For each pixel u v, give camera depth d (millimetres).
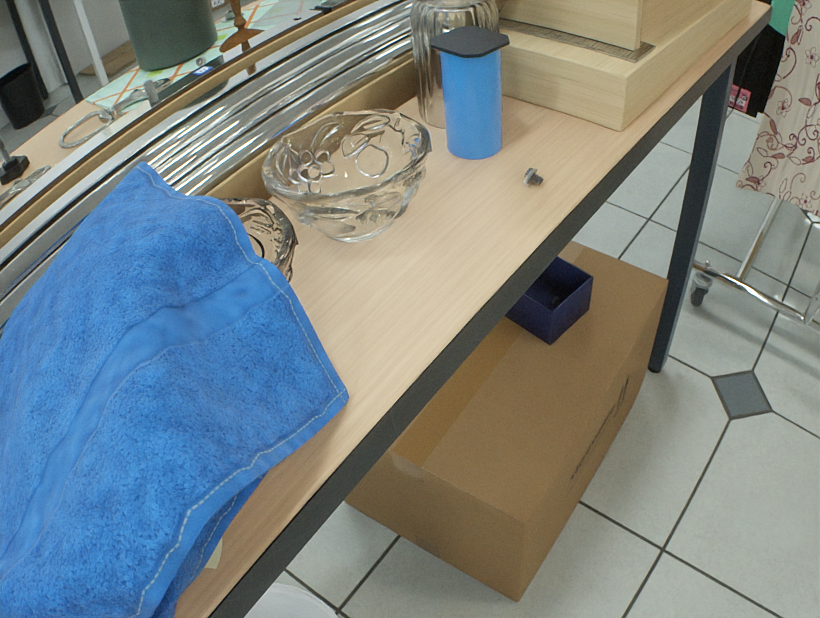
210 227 287
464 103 391
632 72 408
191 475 215
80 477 215
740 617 997
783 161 1016
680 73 499
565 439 865
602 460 1184
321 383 304
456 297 354
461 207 399
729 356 1304
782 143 989
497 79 383
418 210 400
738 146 1770
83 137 532
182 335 253
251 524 285
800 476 1133
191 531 207
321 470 299
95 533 204
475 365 944
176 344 246
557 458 850
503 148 436
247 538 281
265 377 281
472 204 400
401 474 915
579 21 429
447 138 428
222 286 286
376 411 315
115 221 282
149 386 226
